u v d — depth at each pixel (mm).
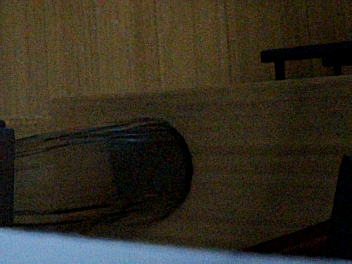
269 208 420
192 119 469
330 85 387
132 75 1522
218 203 451
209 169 457
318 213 393
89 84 1627
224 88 449
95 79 1612
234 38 1313
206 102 459
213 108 455
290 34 1215
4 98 1881
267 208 421
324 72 1162
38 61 1770
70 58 1677
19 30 1828
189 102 471
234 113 442
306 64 1190
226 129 447
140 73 1504
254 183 429
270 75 1250
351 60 649
